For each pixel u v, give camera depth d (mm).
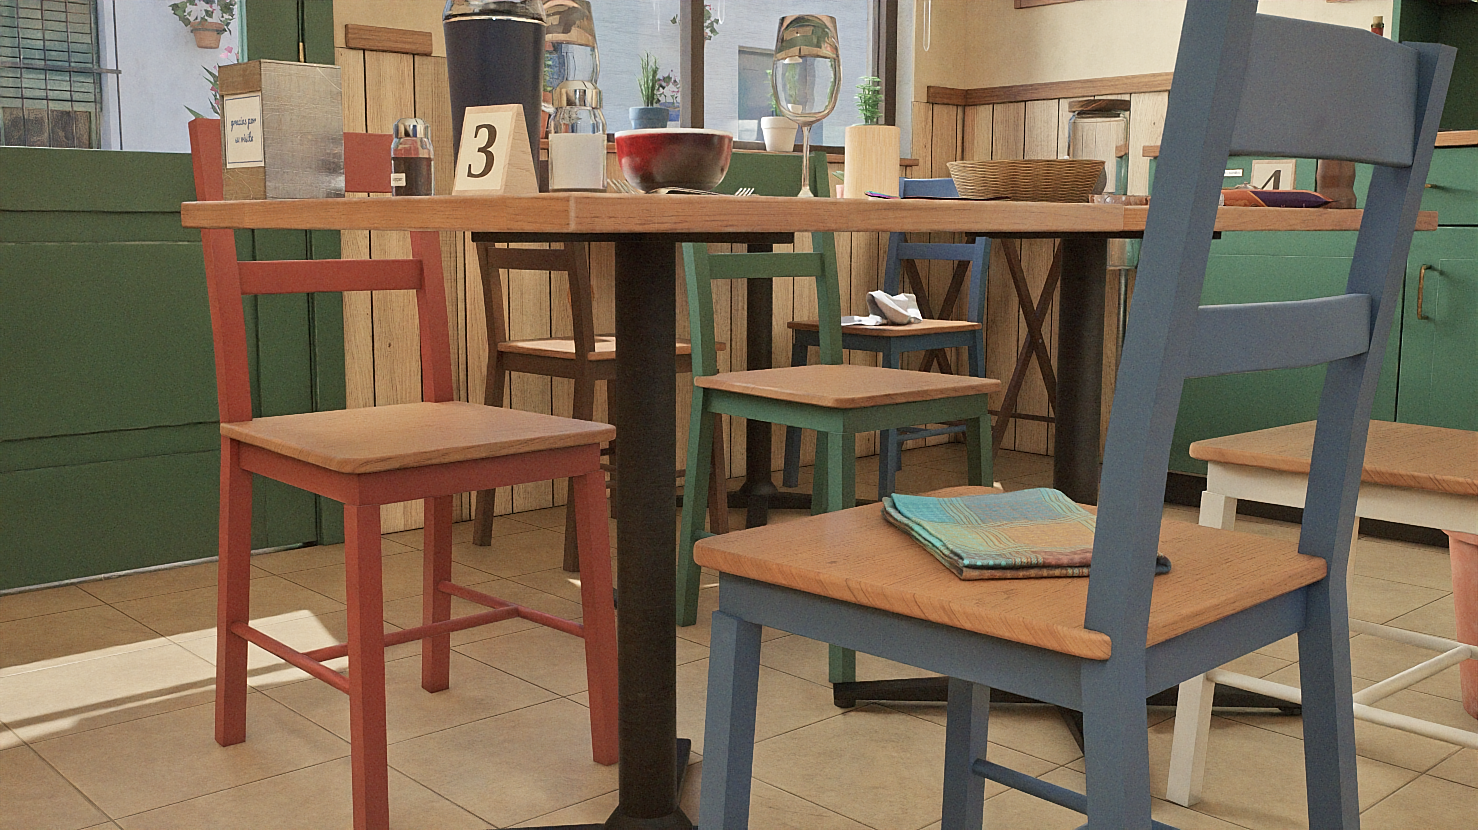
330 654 1785
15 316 2675
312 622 2537
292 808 1731
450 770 1853
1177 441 3544
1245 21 820
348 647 1627
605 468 3150
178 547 2929
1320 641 1121
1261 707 2061
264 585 2795
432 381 2055
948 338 3714
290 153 1425
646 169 1433
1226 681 1699
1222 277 3416
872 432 4374
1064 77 4228
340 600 2686
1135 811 912
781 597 1119
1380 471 1527
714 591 2760
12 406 2688
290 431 1770
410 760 1887
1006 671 975
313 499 3123
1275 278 3317
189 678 2224
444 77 3238
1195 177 829
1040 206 1338
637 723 1502
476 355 3372
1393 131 989
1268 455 1619
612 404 3375
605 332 3628
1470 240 2994
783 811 1727
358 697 1616
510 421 1867
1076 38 4186
